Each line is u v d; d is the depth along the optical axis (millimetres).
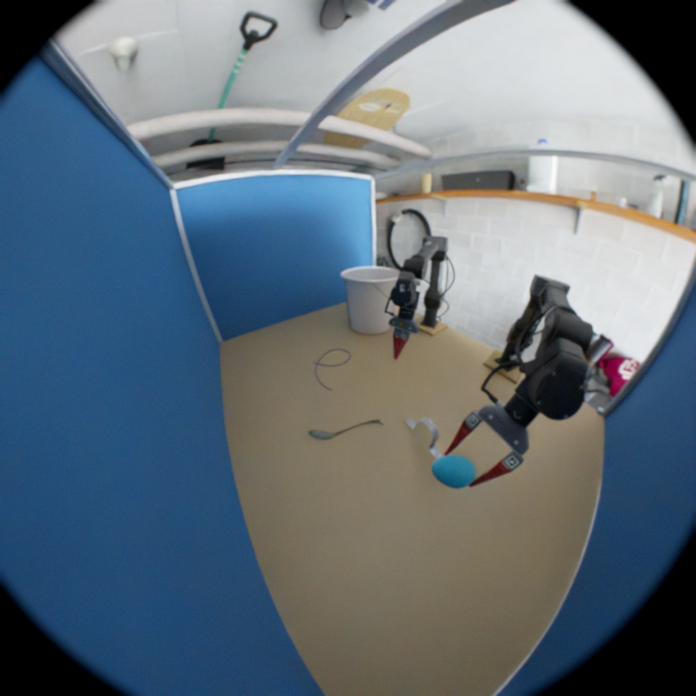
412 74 450
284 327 988
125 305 193
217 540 168
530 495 224
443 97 583
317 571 203
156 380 232
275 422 501
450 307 1872
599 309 617
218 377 643
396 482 337
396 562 203
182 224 577
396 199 1752
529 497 222
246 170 1710
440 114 770
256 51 288
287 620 126
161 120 429
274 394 594
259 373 688
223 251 733
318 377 648
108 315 152
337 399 559
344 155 1366
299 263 947
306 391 597
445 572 168
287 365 717
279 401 567
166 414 225
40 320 57
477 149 926
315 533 264
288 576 194
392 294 457
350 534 259
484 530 208
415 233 1907
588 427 274
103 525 52
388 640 90
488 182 900
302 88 595
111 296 162
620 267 417
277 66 402
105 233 150
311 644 92
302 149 1184
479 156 403
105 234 150
